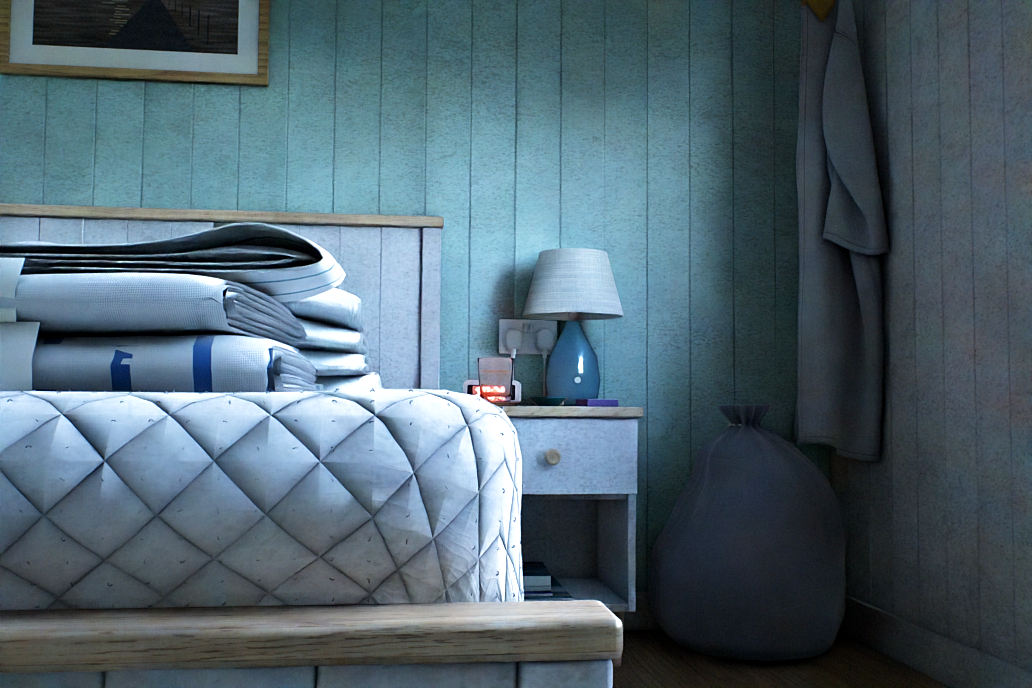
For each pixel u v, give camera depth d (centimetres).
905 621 221.0
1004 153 189.2
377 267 244.9
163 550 49.5
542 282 236.2
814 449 261.6
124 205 244.0
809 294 235.1
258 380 62.5
